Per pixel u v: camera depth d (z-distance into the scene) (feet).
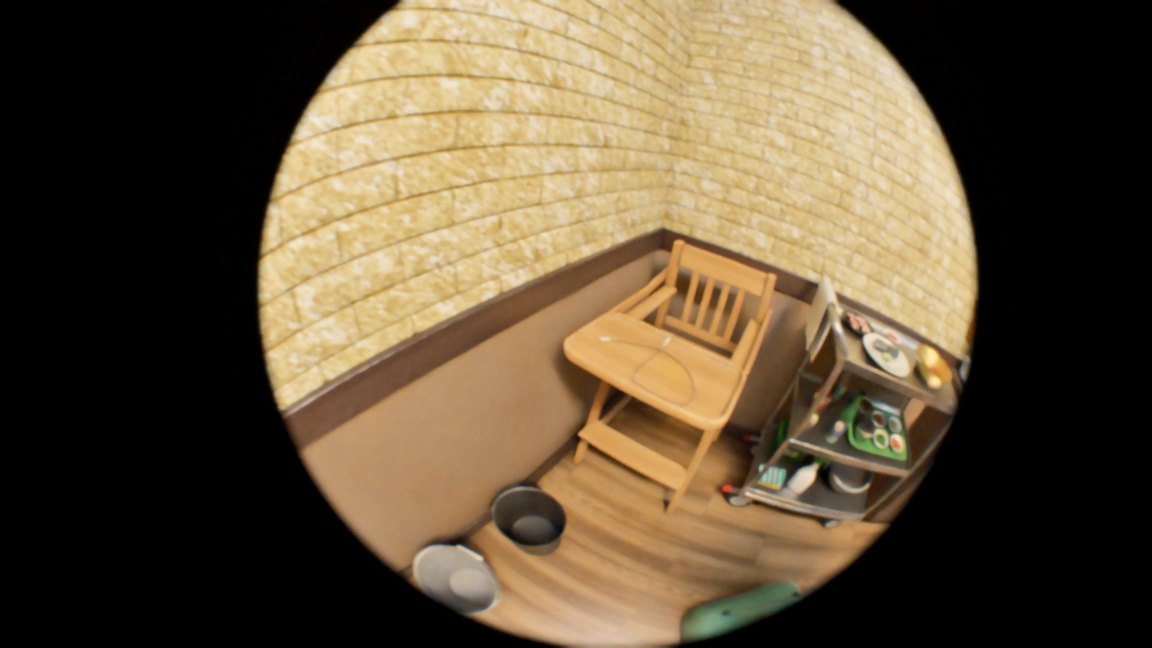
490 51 1.206
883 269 2.722
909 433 2.581
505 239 1.991
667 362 2.509
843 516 2.300
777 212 3.368
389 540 1.274
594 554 2.642
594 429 3.544
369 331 1.229
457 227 1.621
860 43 1.639
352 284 1.072
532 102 1.681
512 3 1.075
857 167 2.552
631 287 4.088
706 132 3.486
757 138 3.167
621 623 1.616
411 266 1.402
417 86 0.970
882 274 2.745
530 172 1.953
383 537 1.211
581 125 2.174
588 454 4.173
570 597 1.956
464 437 2.152
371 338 1.255
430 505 1.840
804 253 3.331
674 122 3.553
